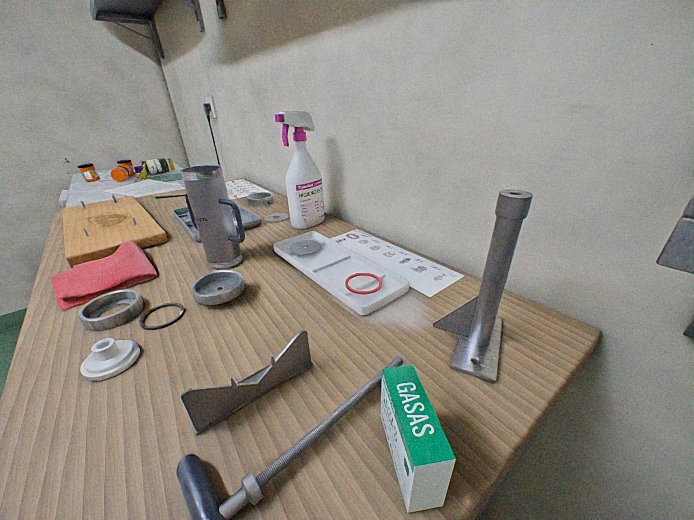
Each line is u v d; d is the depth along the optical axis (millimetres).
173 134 1986
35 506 247
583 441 479
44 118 1603
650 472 417
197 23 1131
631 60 305
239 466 268
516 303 458
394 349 385
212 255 577
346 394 329
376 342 397
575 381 458
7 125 1533
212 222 544
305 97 767
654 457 407
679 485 394
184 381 353
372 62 564
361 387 318
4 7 1397
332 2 593
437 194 545
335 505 239
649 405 392
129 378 360
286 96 835
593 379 436
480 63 417
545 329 406
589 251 388
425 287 505
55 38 1526
